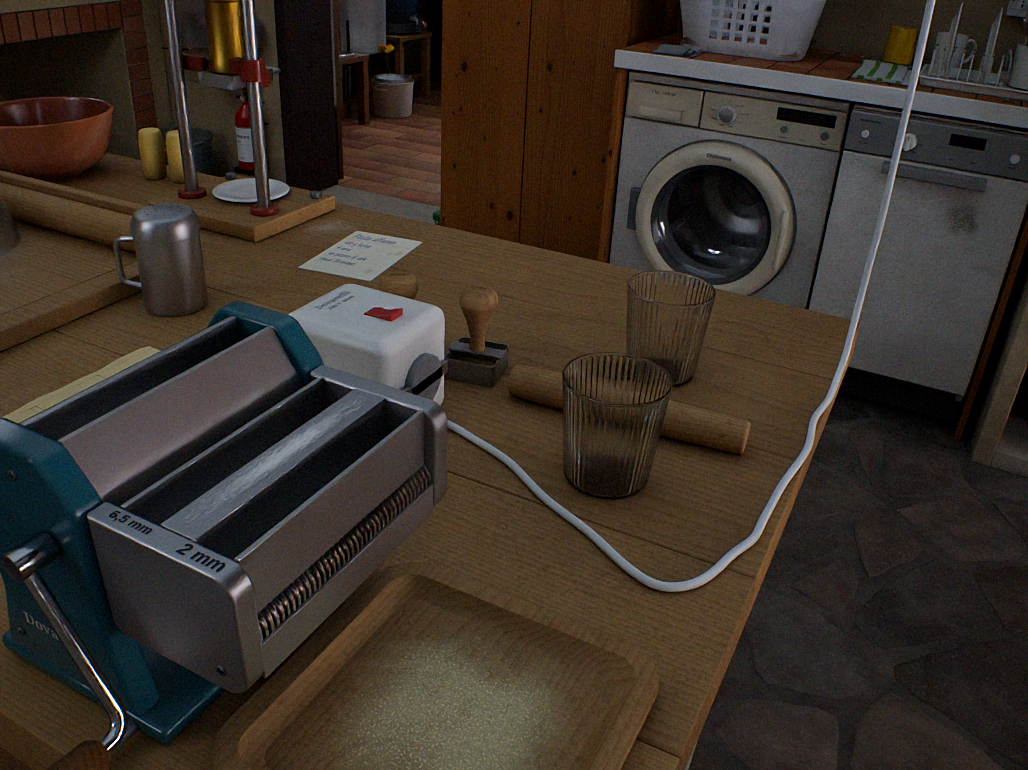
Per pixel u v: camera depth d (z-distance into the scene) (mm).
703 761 1405
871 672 1587
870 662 1609
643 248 2516
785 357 920
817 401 840
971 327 2167
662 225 2547
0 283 939
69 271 975
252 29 1060
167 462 454
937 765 1410
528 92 2644
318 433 473
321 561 442
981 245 2077
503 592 568
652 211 2462
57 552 416
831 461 2207
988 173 2001
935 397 2365
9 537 442
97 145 1333
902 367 2293
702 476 719
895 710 1511
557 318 977
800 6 2185
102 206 1070
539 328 952
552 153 2693
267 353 524
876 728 1475
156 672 491
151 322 920
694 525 662
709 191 2814
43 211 1064
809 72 2147
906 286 2202
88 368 827
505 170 2794
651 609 580
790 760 1412
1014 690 1558
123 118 3838
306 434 472
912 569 1850
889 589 1790
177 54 1132
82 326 904
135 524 399
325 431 477
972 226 2068
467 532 642
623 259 2610
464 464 718
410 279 831
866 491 2100
